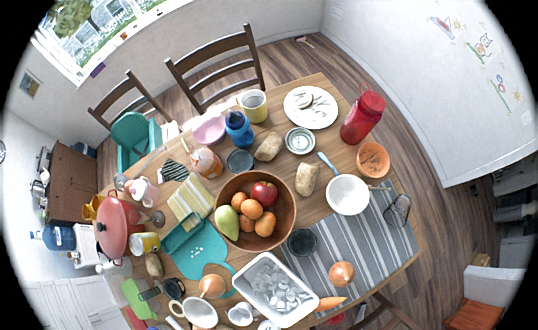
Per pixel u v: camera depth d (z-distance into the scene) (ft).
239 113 1.471
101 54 2.650
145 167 1.852
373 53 4.188
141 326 1.276
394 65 3.698
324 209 1.618
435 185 3.739
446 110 2.680
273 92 2.033
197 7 3.213
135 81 2.029
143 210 1.772
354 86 4.857
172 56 4.466
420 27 1.960
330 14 4.550
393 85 4.233
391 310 1.390
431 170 3.878
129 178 1.916
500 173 2.646
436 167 3.782
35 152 1.770
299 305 1.330
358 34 4.178
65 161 3.033
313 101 1.934
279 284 1.382
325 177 1.700
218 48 1.951
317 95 1.947
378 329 2.788
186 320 1.365
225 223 1.345
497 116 1.050
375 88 4.797
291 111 1.894
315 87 1.959
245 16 4.255
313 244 1.438
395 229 1.467
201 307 1.407
